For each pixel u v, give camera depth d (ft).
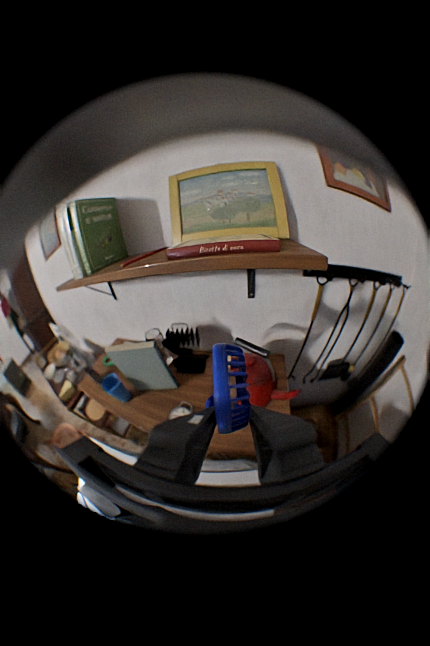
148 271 0.686
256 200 0.791
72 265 0.939
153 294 1.614
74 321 2.863
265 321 1.430
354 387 1.342
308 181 0.641
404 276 0.479
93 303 2.094
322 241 0.869
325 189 0.616
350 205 0.578
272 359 1.513
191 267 0.621
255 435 0.226
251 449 0.720
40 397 2.717
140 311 1.829
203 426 0.216
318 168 0.526
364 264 0.777
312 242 0.908
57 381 1.509
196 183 0.849
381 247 0.583
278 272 1.137
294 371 1.744
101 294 1.894
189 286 1.440
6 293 3.288
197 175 0.808
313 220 0.810
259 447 0.188
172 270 0.651
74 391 1.580
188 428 0.184
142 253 1.264
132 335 2.204
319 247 0.905
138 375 1.229
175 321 1.750
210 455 0.876
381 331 0.966
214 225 0.933
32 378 3.512
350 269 0.850
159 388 1.375
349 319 1.108
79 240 0.777
